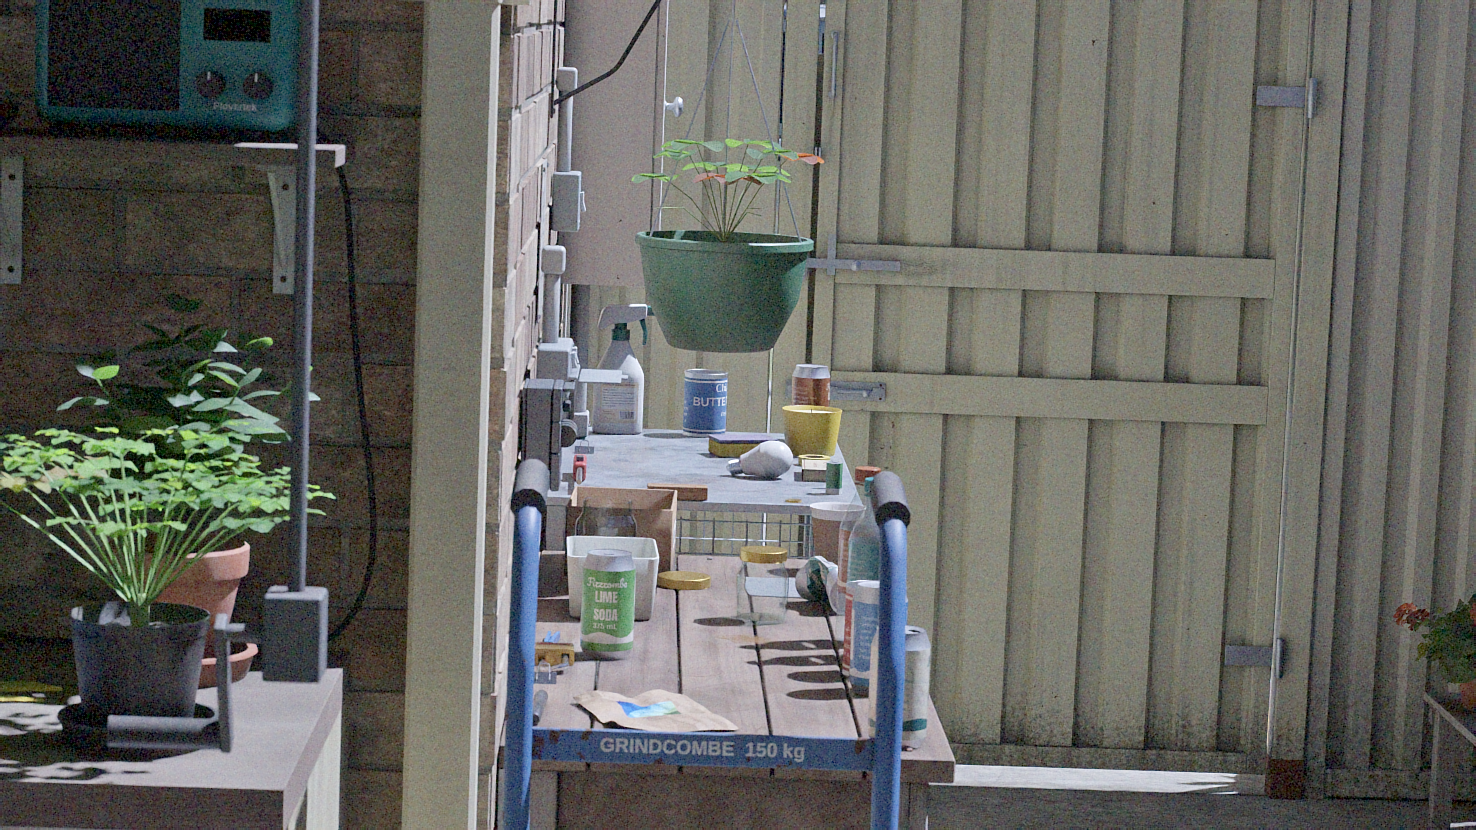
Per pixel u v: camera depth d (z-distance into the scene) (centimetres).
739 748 298.1
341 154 327.7
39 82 329.3
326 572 348.0
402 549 347.9
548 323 419.5
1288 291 677.8
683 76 674.2
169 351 345.2
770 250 456.2
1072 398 679.5
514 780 296.2
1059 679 687.5
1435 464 686.1
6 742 299.1
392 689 350.0
